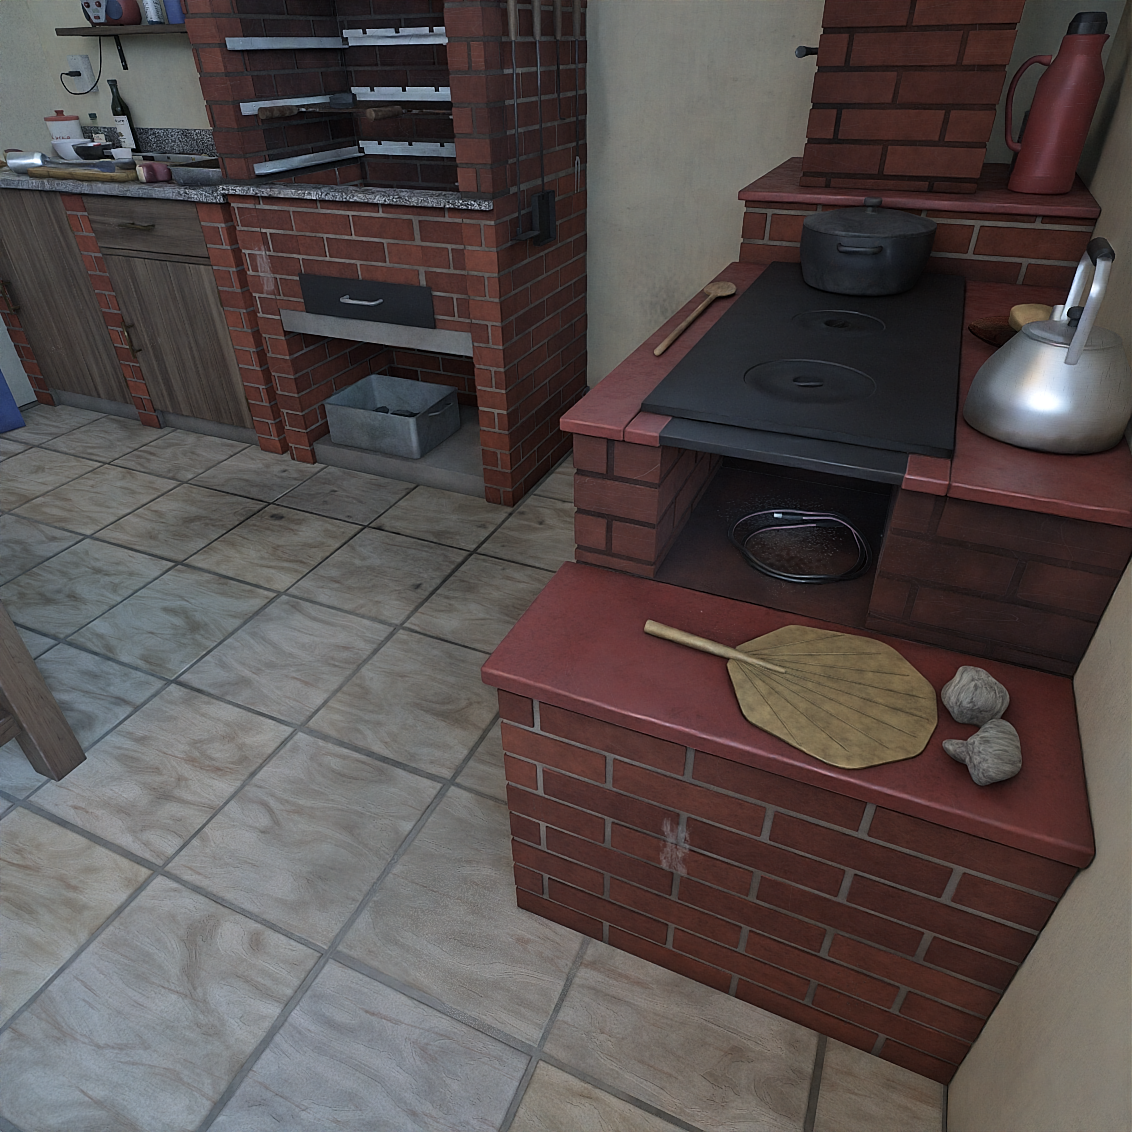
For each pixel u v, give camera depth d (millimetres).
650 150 2298
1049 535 877
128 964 1244
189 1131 1050
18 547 2303
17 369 3186
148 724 1688
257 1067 1115
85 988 1213
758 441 977
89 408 3167
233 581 2137
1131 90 1446
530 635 1039
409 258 2123
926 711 904
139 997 1200
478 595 2062
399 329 2265
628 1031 1147
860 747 859
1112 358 895
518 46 1888
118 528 2386
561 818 1115
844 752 853
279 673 1818
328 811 1487
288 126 2292
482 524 2368
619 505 1099
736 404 1045
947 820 803
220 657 1870
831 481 1373
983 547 918
